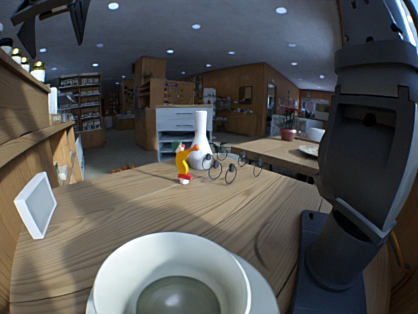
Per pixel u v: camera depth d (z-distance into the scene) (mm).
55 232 114
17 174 147
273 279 101
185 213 198
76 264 89
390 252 95
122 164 2328
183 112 1939
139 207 201
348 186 60
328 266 75
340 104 66
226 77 5798
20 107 152
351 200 60
